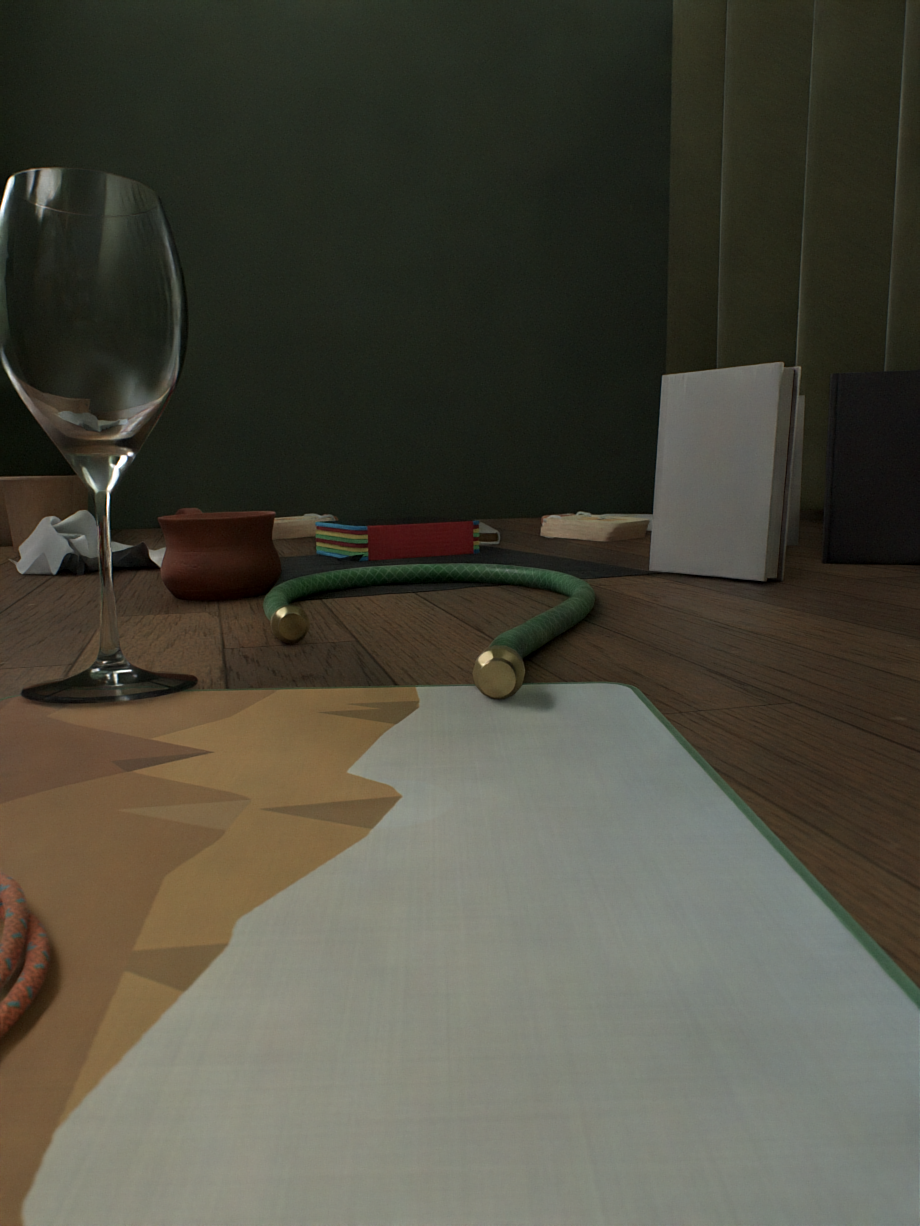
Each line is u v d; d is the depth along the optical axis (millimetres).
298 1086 160
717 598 756
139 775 325
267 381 1804
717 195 1872
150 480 1775
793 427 840
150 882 240
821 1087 158
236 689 451
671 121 1905
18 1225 131
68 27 1627
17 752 354
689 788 305
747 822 275
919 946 209
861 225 1472
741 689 449
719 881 236
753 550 843
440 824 277
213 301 1757
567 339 1949
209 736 372
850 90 1449
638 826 273
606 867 245
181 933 213
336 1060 167
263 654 550
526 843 262
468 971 196
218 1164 142
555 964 198
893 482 968
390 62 1775
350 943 208
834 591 788
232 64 1704
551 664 512
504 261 1890
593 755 341
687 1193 135
